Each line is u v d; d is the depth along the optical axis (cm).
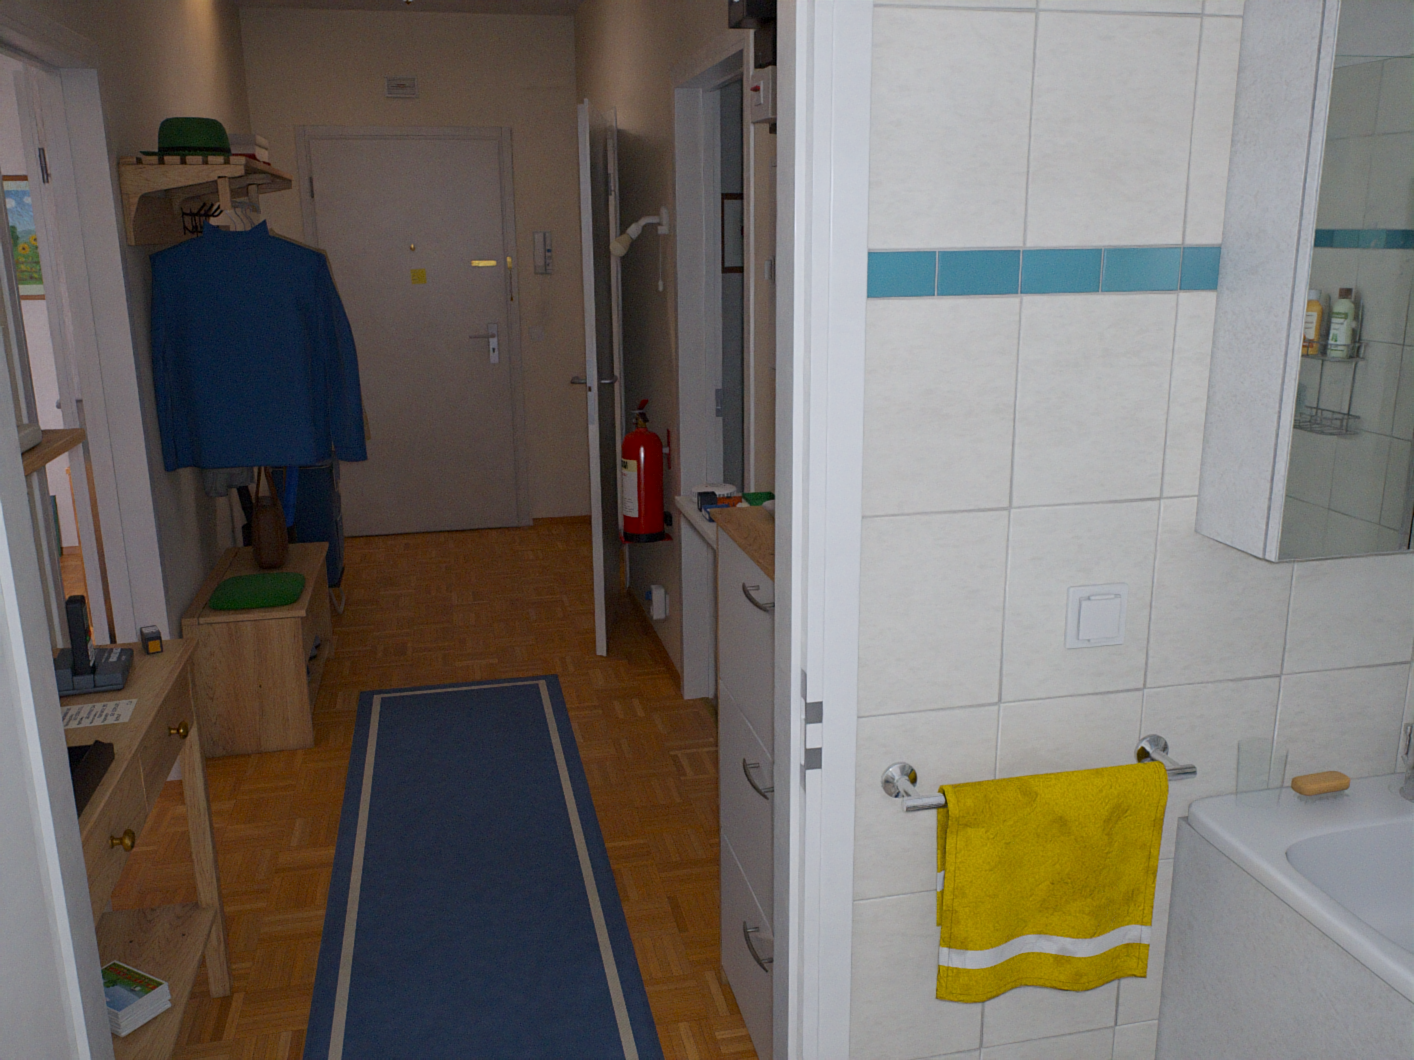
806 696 143.5
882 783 149.4
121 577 341.3
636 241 461.4
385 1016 250.2
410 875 304.5
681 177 374.1
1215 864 153.7
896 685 147.1
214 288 353.5
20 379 240.6
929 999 159.7
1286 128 130.2
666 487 431.7
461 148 604.9
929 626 146.1
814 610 140.9
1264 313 135.6
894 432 139.0
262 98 582.7
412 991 258.3
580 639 479.0
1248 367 138.8
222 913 255.6
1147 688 155.6
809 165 129.5
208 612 368.8
